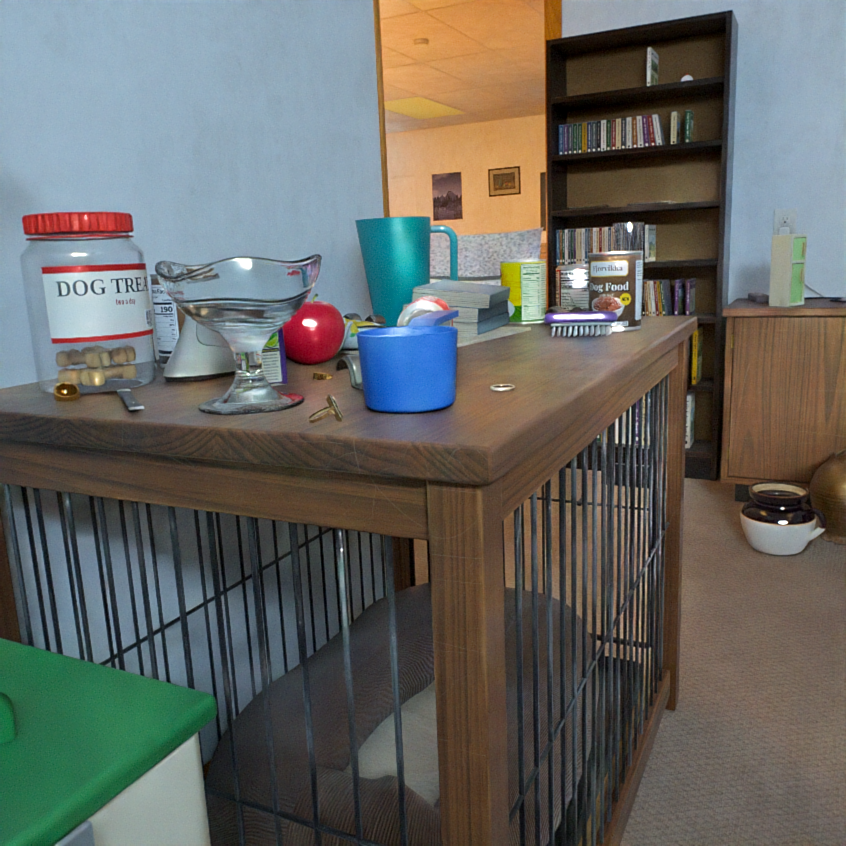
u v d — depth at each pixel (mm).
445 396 611
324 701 1085
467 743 557
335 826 838
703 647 1638
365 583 1598
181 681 1134
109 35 960
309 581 1348
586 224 2978
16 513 882
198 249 1117
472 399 654
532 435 563
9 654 630
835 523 2145
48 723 532
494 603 547
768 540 2072
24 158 867
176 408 672
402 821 622
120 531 1018
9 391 810
